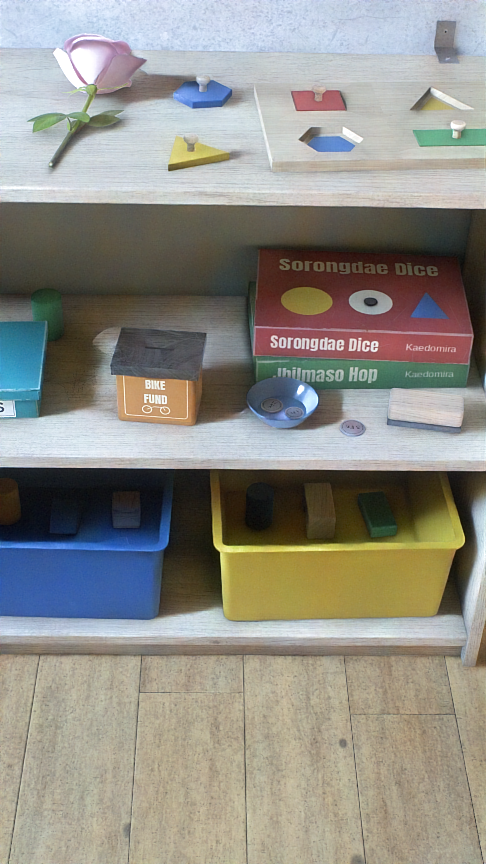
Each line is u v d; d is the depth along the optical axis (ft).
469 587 5.293
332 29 4.899
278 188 3.941
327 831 4.747
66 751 5.014
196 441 4.718
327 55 4.856
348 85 4.523
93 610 5.288
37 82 4.574
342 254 5.296
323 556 5.079
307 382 4.975
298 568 5.122
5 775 4.914
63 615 5.314
